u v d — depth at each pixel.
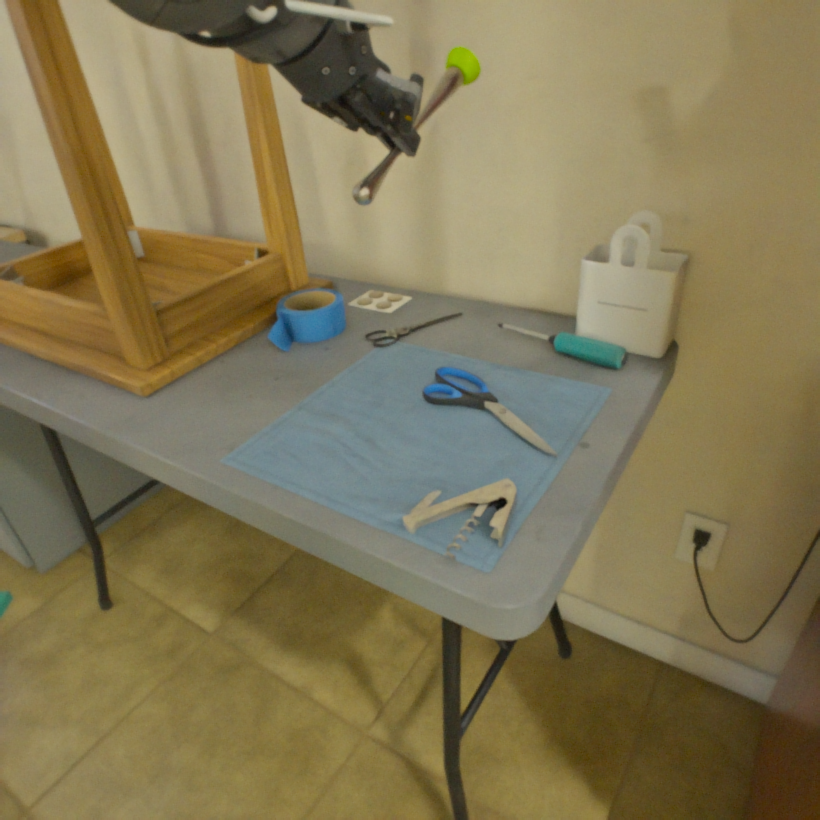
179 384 0.837
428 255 1.049
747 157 0.716
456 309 0.980
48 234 1.751
